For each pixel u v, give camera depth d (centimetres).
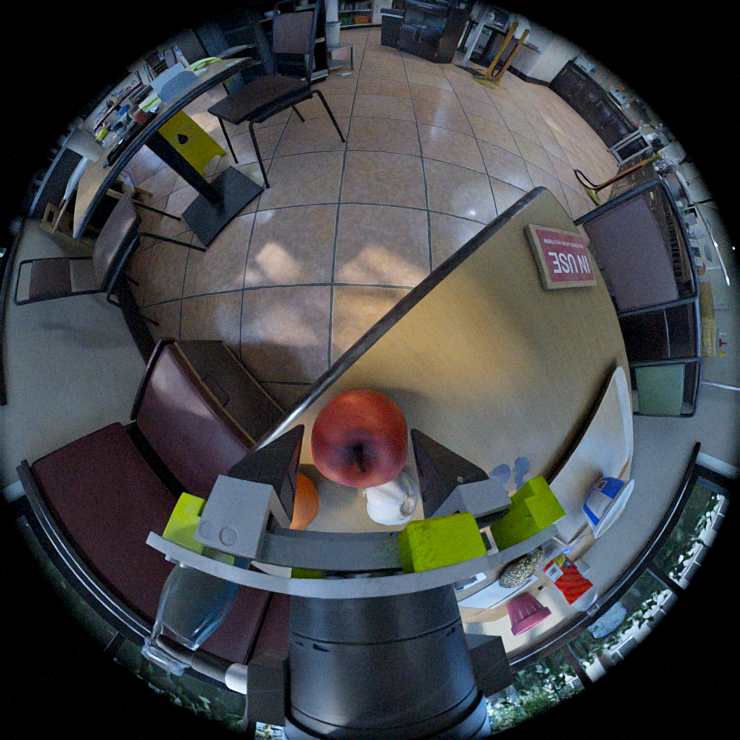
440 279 16.1
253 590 35.6
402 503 14.0
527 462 18.8
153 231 71.7
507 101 60.2
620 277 25.3
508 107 62.5
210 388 51.4
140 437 46.3
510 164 75.8
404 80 59.6
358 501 18.3
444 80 58.0
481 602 24.6
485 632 30.5
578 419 18.8
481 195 79.9
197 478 47.3
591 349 17.6
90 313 40.6
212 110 25.5
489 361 17.1
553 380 17.8
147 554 19.8
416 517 18.9
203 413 45.0
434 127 71.4
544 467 19.3
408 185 78.7
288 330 85.9
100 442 26.3
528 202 15.1
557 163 73.2
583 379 18.1
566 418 18.6
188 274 79.0
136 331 70.5
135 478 32.2
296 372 88.2
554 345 17.3
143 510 28.1
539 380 17.6
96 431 26.6
